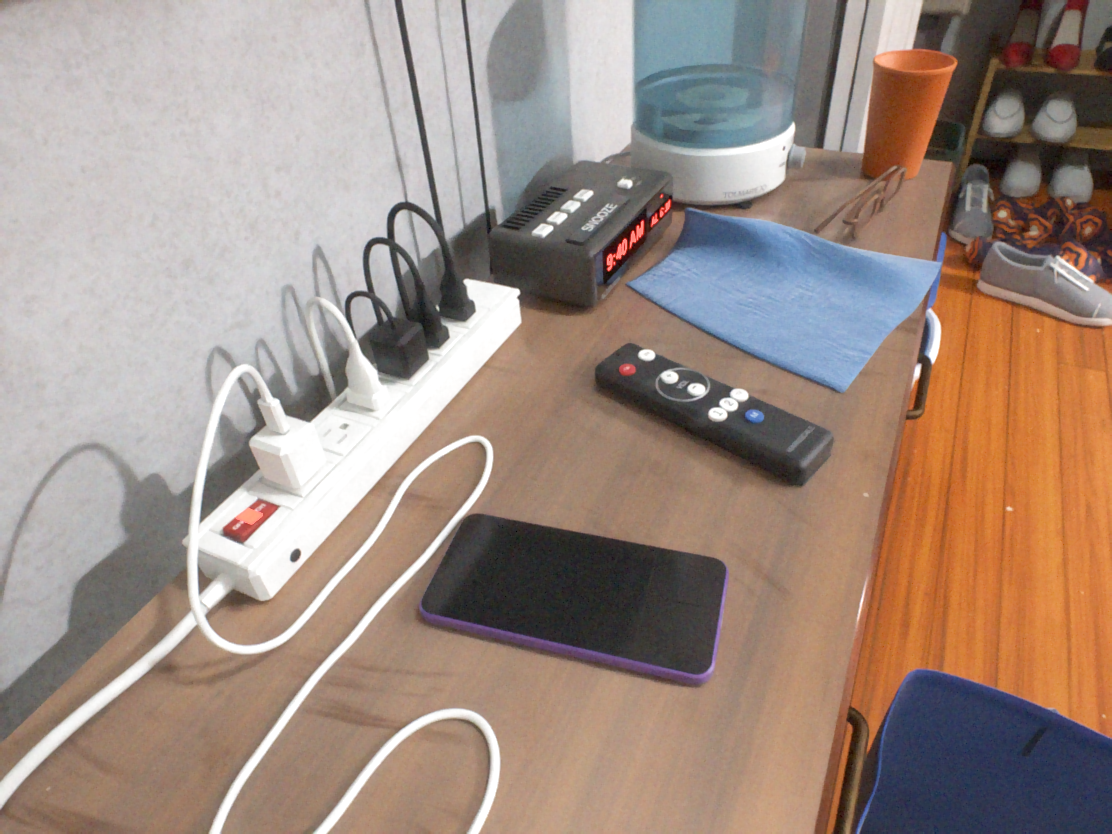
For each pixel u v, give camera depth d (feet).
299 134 1.675
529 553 1.340
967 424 4.515
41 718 1.181
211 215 1.516
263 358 1.736
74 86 1.221
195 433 1.610
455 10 2.078
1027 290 5.363
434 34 2.020
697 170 2.331
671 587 1.261
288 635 1.255
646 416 1.653
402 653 1.230
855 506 1.412
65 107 1.216
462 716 1.127
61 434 1.340
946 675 1.916
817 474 1.483
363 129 1.858
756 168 2.338
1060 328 5.205
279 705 1.172
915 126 2.367
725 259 2.137
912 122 2.358
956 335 5.221
